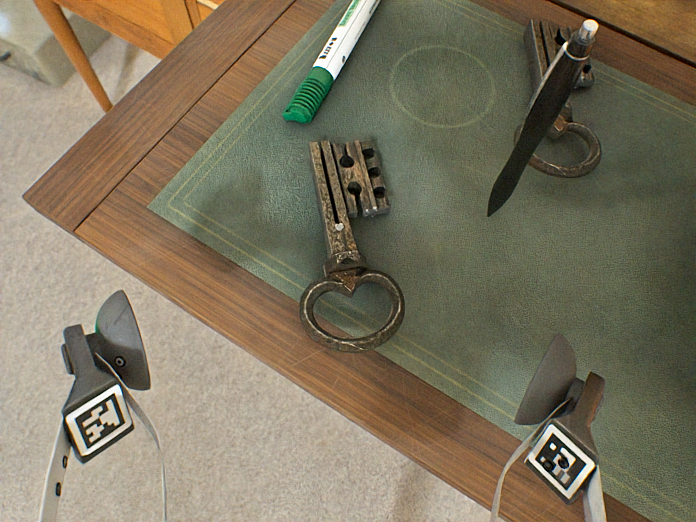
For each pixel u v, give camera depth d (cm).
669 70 35.4
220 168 30.8
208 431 95.5
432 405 25.7
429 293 28.1
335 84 33.7
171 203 29.7
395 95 33.5
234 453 94.2
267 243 28.9
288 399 98.5
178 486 91.5
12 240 109.6
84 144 31.2
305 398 98.7
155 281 27.8
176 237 28.9
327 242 27.9
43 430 94.3
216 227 29.2
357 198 30.3
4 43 118.2
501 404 25.8
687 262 29.4
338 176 29.6
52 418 95.3
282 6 36.4
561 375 18.6
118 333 17.9
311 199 30.1
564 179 31.3
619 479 24.6
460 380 26.2
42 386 97.6
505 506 24.0
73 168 30.5
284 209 29.8
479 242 29.4
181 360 100.7
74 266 107.7
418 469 94.3
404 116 32.8
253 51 34.6
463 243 29.3
